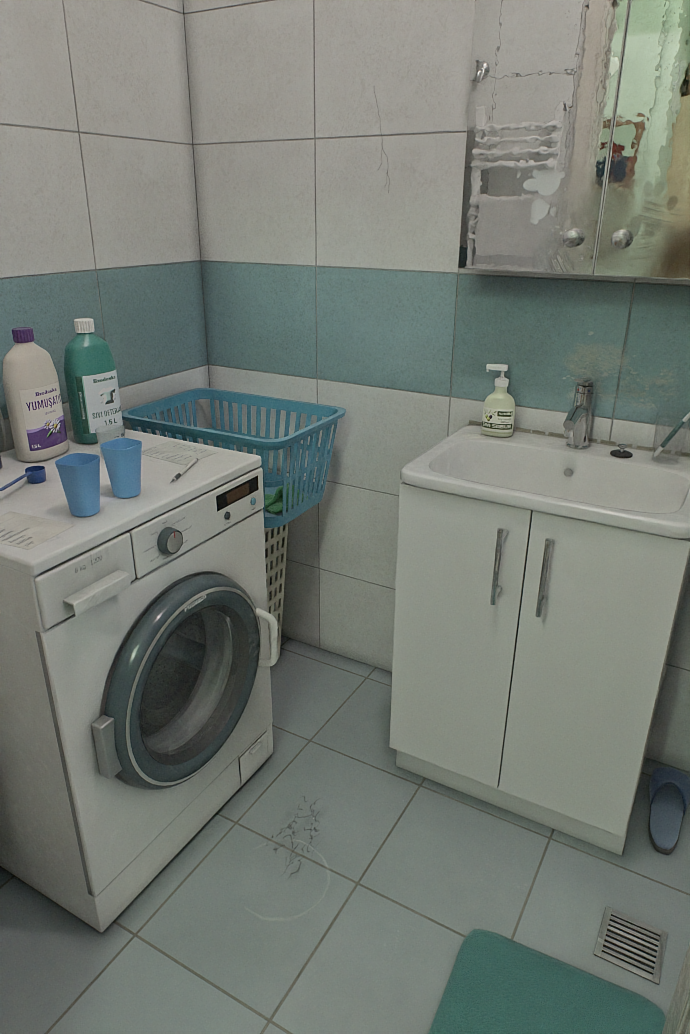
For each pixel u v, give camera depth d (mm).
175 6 1783
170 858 1564
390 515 2030
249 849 1615
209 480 1411
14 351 1429
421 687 1660
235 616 1530
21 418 1456
